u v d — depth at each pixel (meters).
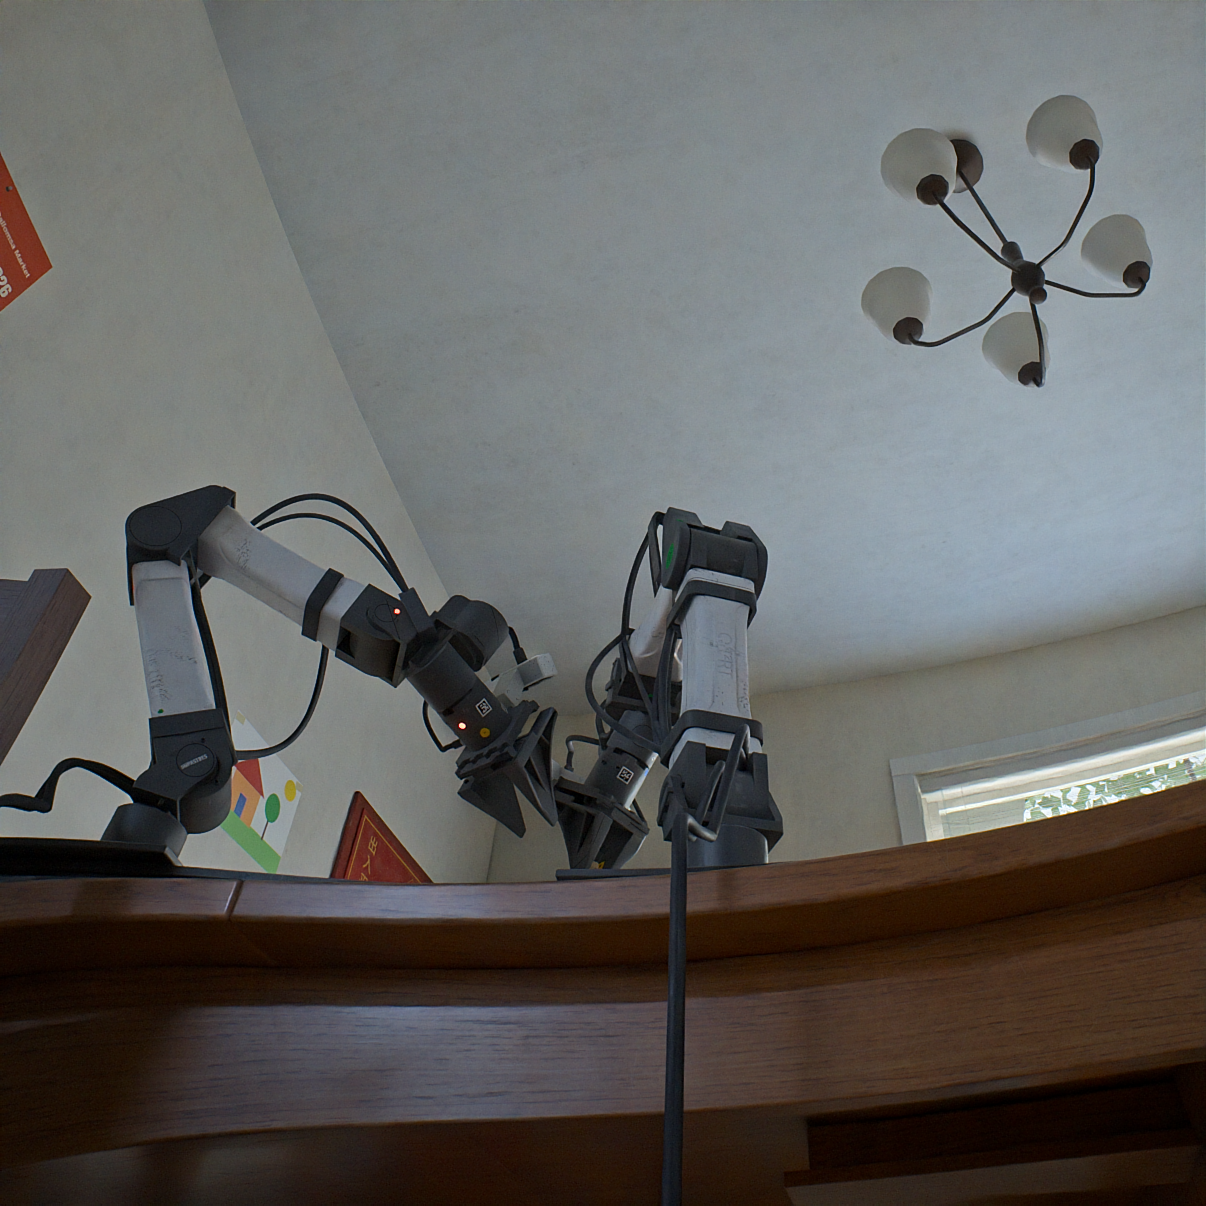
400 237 2.159
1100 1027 0.390
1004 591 2.722
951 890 0.434
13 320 1.221
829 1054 0.406
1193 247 2.199
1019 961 0.429
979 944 0.443
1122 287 1.693
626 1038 0.430
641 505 2.531
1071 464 2.499
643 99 2.020
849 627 2.773
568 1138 0.650
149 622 0.756
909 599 2.722
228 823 1.439
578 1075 0.415
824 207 2.140
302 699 1.798
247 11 1.903
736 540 0.897
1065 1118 0.605
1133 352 2.335
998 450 2.468
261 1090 0.426
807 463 2.472
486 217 2.140
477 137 2.052
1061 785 2.495
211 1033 0.455
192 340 1.700
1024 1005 0.408
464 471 2.475
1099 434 2.454
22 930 0.474
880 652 2.832
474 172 2.089
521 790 0.828
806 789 2.562
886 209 2.144
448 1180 0.709
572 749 1.053
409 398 2.366
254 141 2.041
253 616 1.705
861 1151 0.613
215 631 1.569
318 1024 0.453
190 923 0.464
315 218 2.132
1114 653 2.741
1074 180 2.115
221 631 1.588
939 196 1.545
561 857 2.474
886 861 0.447
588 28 1.947
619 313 2.258
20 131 1.285
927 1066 0.392
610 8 1.929
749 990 0.445
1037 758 2.489
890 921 0.449
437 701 0.848
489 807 0.843
